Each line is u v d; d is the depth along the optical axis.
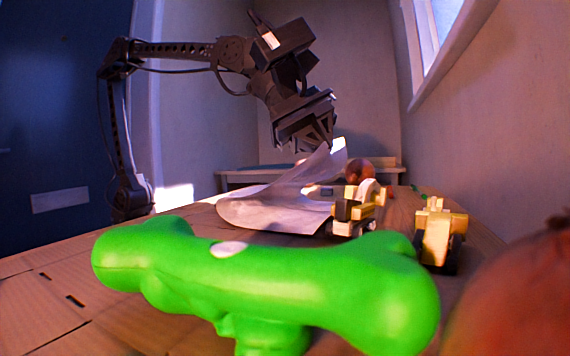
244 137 2.136
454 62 0.402
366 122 2.011
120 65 0.595
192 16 1.428
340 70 2.023
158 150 1.261
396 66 1.778
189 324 0.127
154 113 1.222
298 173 0.334
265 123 2.328
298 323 0.092
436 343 0.097
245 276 0.092
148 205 0.630
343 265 0.085
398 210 0.382
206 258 0.100
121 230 0.120
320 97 0.354
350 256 0.087
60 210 0.914
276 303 0.087
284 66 0.311
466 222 0.193
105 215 1.157
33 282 0.143
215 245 0.110
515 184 0.218
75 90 0.952
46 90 0.802
